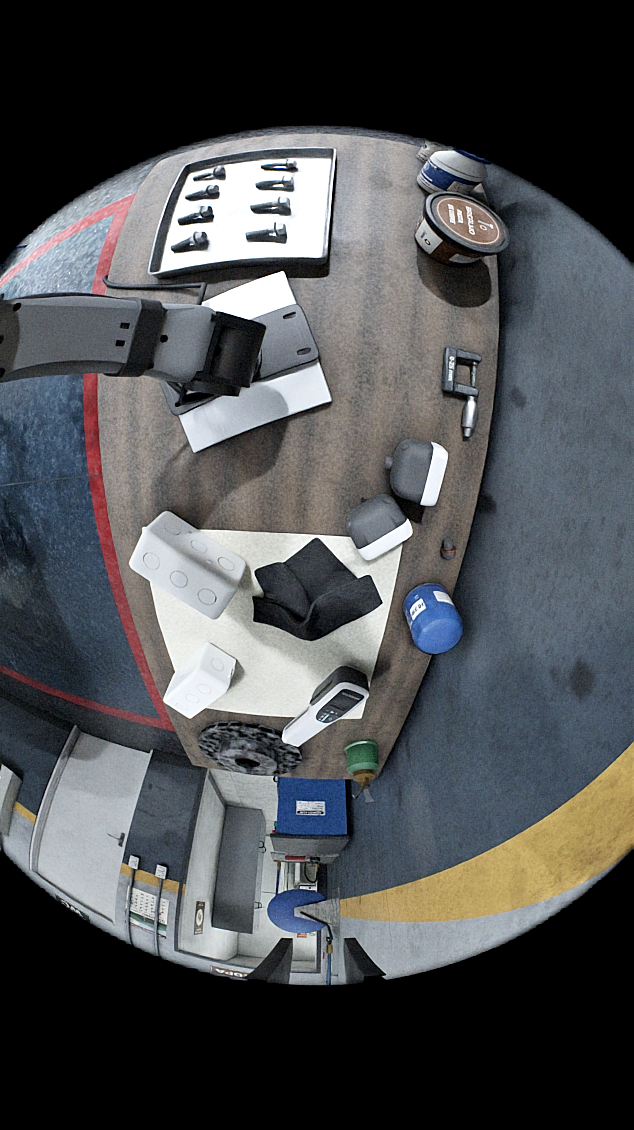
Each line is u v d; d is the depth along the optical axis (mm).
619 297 99
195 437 379
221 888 1963
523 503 329
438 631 419
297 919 856
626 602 167
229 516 442
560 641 247
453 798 382
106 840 1485
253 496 429
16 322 78
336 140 130
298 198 224
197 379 211
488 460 411
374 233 257
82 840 1368
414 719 632
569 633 236
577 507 234
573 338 192
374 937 405
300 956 1713
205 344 192
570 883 77
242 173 186
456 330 319
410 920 311
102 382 345
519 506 338
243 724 652
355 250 273
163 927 800
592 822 116
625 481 168
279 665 565
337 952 634
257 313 308
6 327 74
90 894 823
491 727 341
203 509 437
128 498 427
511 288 266
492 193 169
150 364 178
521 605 325
